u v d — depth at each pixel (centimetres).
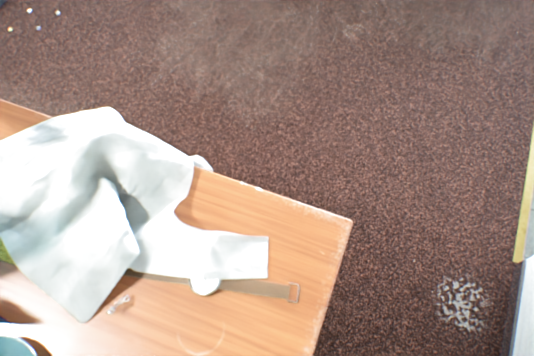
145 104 162.5
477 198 146.8
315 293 55.3
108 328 53.7
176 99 163.4
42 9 181.7
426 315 131.4
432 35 175.6
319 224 59.1
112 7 182.1
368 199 146.7
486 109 161.2
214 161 152.7
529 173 150.3
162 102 162.9
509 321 128.3
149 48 173.3
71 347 52.8
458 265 137.5
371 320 130.8
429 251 139.4
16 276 56.3
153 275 56.0
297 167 151.7
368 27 177.5
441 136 156.6
